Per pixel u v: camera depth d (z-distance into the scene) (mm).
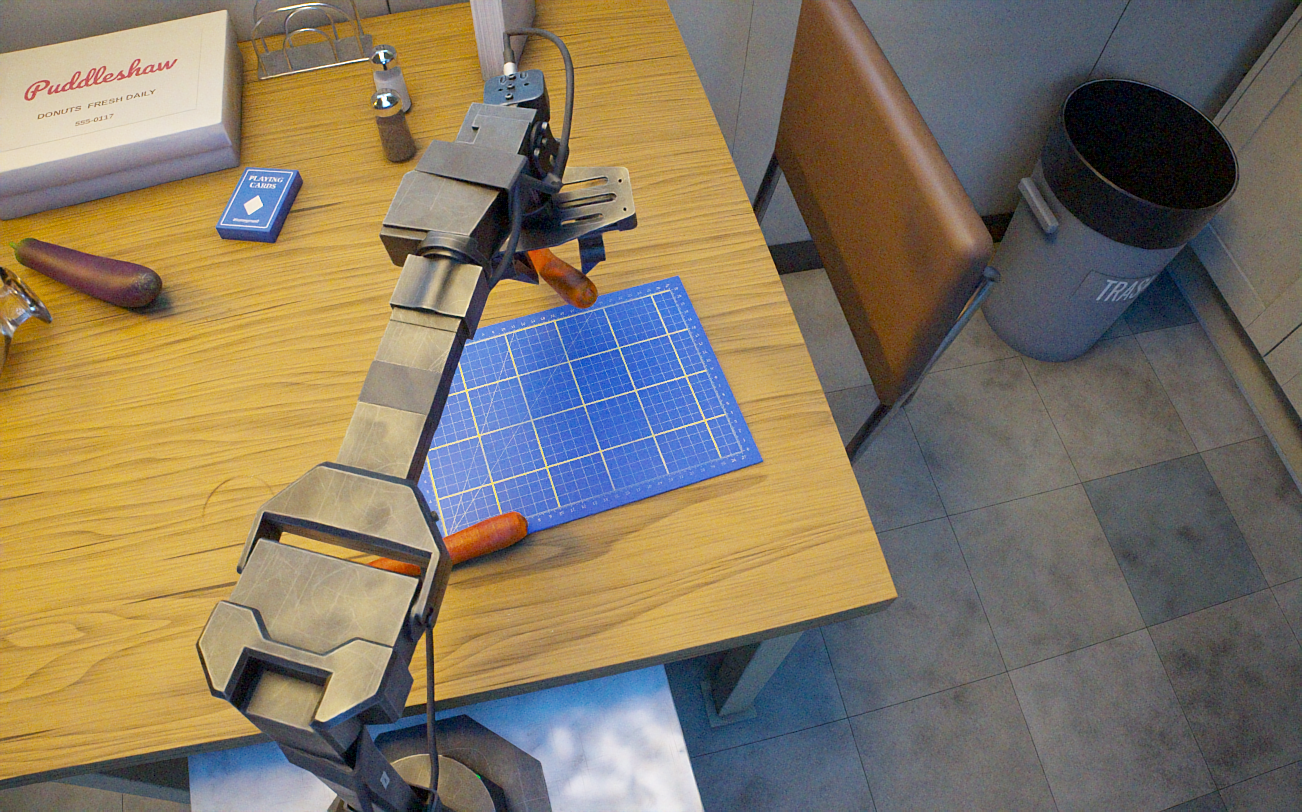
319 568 397
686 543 717
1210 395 1689
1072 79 1449
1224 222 1593
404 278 465
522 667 662
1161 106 1428
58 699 630
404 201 480
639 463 748
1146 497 1569
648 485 738
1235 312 1604
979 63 1373
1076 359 1720
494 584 694
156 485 725
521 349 801
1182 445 1628
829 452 762
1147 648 1424
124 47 915
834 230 943
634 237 874
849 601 696
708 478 745
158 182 898
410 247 481
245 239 860
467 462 743
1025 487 1573
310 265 848
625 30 1043
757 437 767
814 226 1002
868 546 719
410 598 392
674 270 855
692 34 1207
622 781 754
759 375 798
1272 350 1528
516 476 738
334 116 956
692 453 754
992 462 1596
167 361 788
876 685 1389
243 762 746
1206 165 1402
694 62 1255
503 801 721
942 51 1333
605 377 789
